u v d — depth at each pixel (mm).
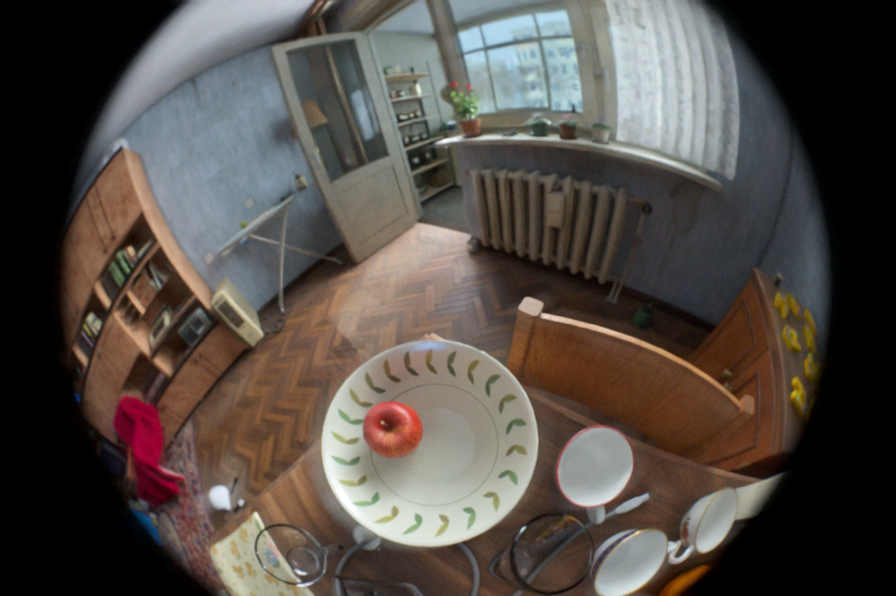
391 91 2010
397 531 115
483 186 1326
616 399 223
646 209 671
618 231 845
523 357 283
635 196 795
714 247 546
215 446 768
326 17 783
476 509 137
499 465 180
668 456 126
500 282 1492
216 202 1171
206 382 1116
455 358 257
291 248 1761
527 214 1279
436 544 99
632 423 210
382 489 175
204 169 952
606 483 132
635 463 145
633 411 206
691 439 120
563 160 961
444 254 1869
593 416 744
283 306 1863
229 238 1387
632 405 206
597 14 291
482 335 1220
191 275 1033
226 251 1224
